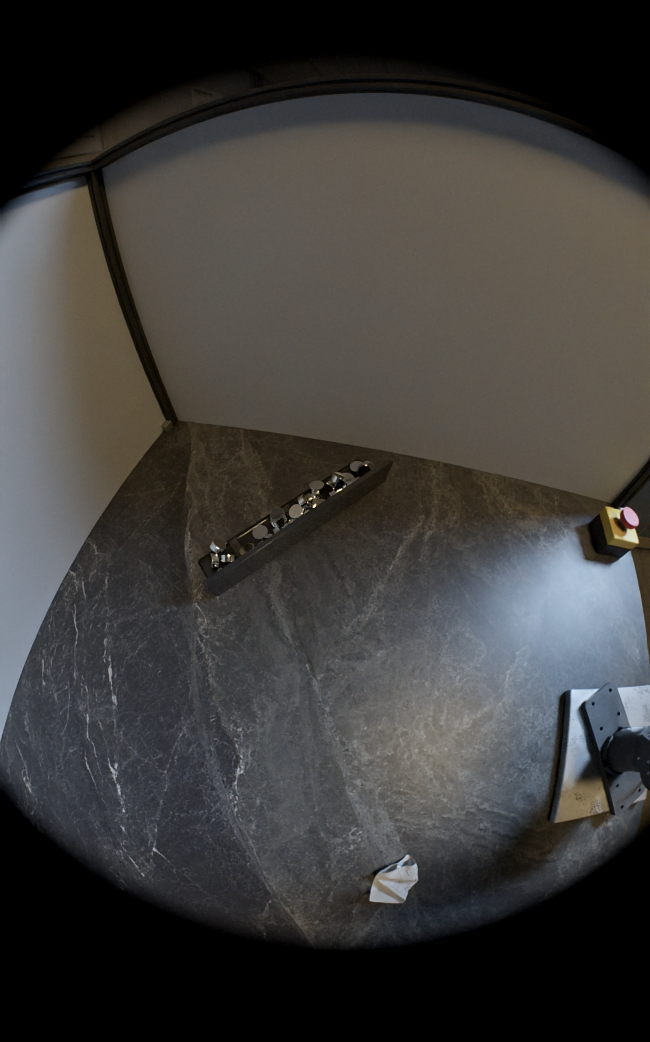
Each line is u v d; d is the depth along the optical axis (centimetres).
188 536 45.1
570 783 21.1
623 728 22.5
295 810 23.3
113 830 17.3
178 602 38.6
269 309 39.1
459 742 28.0
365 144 19.1
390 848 20.1
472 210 22.8
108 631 34.8
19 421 27.2
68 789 19.0
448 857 18.6
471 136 15.6
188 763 25.6
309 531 44.0
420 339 38.0
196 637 35.8
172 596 39.0
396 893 15.2
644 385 29.9
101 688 29.6
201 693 31.4
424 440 51.9
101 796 20.0
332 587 40.7
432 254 28.5
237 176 23.4
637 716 24.1
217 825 21.1
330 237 29.4
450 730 29.0
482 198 21.2
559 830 17.8
